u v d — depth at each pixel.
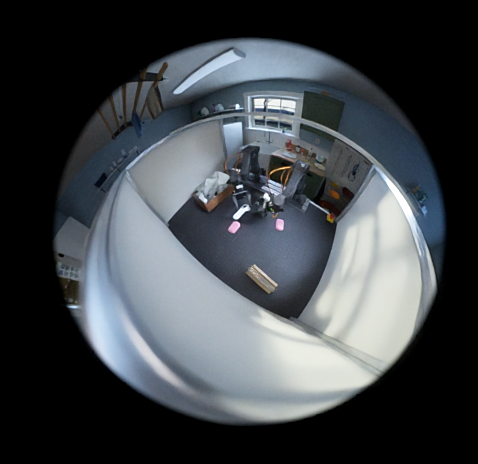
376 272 0.165
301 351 0.100
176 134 0.421
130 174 0.316
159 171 0.547
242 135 1.660
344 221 0.686
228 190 0.951
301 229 0.831
